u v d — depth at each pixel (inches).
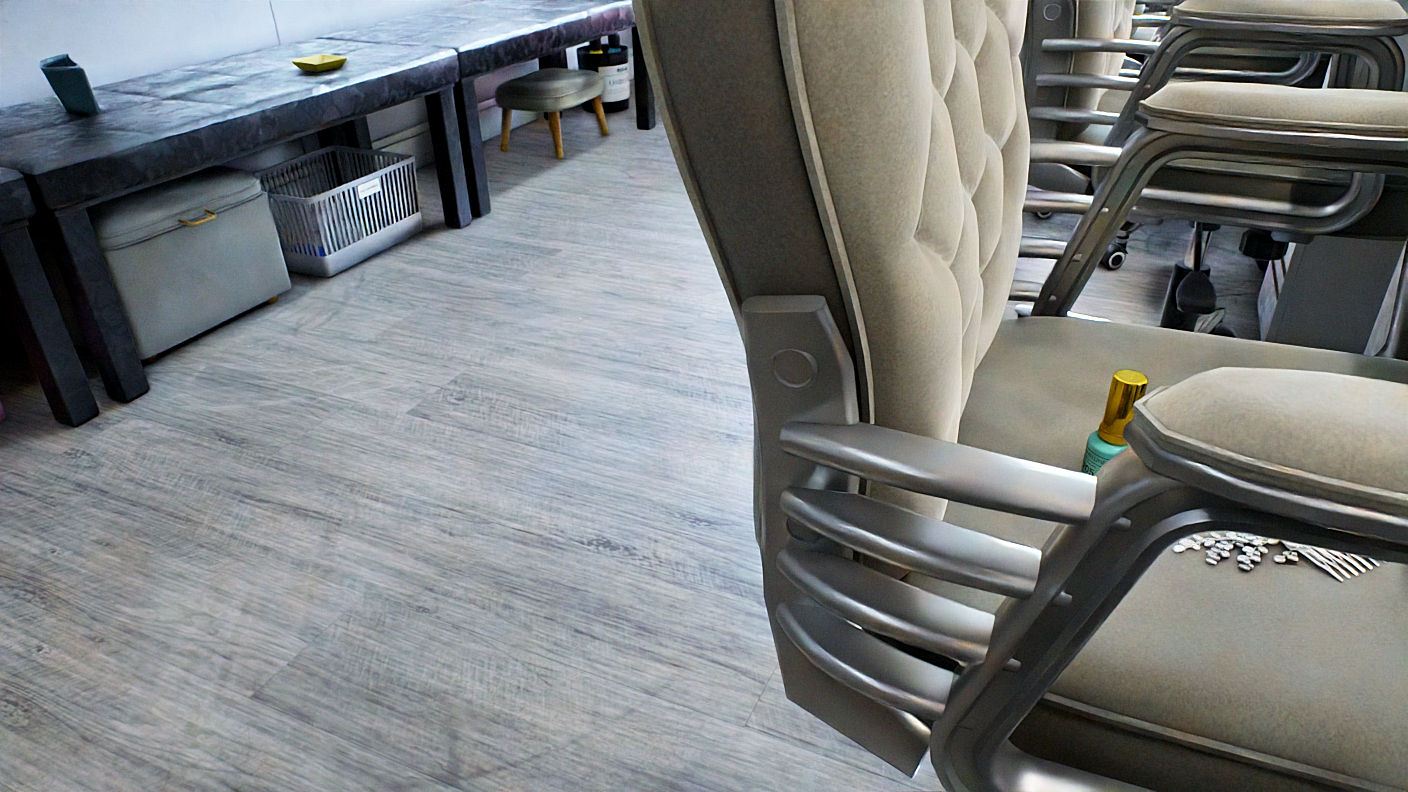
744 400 64.13
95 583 49.14
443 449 59.57
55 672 43.78
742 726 40.32
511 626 45.81
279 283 78.63
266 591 48.34
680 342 71.87
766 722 40.48
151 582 49.12
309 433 61.54
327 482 56.67
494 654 44.23
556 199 102.09
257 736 40.36
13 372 69.74
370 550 51.04
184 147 64.68
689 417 62.35
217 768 38.98
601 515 53.33
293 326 75.66
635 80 123.73
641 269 84.55
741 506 53.81
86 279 60.96
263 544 51.66
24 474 58.05
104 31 77.11
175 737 40.40
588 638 45.01
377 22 103.42
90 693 42.63
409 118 110.81
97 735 40.57
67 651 44.93
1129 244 87.50
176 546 51.66
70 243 59.58
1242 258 84.06
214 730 40.68
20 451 60.33
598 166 112.48
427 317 76.64
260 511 54.28
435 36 93.89
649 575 48.84
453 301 79.29
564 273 84.10
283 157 95.65
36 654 44.80
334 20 98.06
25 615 47.14
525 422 62.21
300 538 52.06
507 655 44.16
